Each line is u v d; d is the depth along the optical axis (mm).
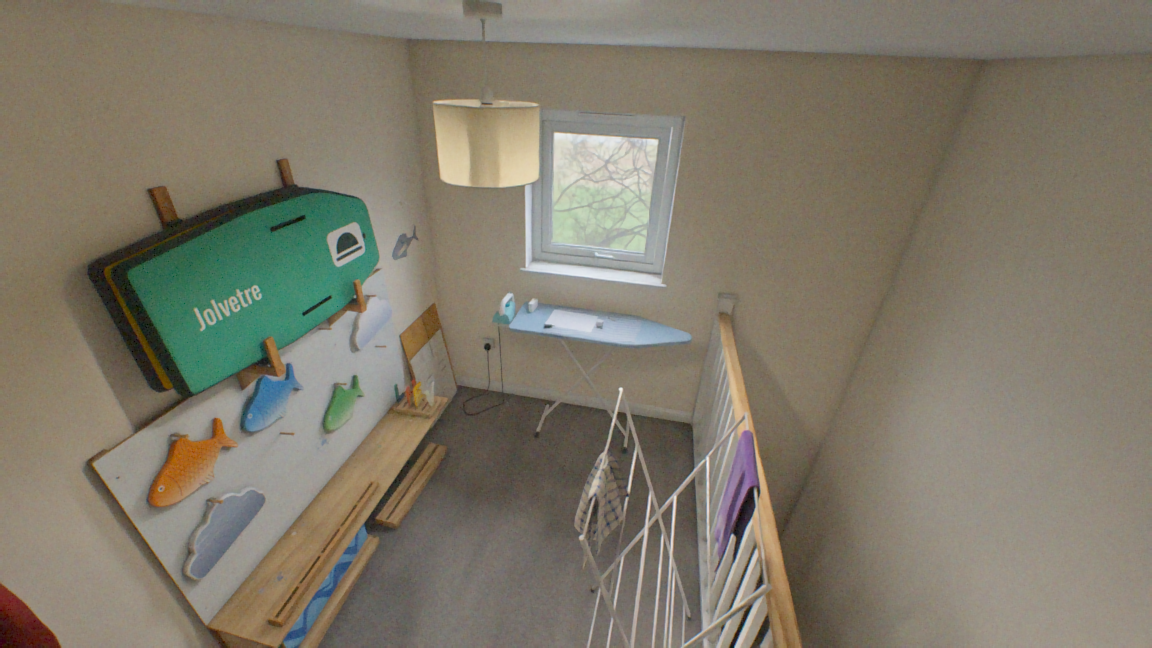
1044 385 1500
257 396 1723
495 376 3502
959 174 2079
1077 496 1338
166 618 1528
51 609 1199
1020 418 1577
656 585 2250
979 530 1688
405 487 2658
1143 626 1121
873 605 2294
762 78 2208
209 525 1585
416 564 2299
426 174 2817
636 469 2907
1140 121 1295
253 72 1585
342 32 1981
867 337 2730
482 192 2798
